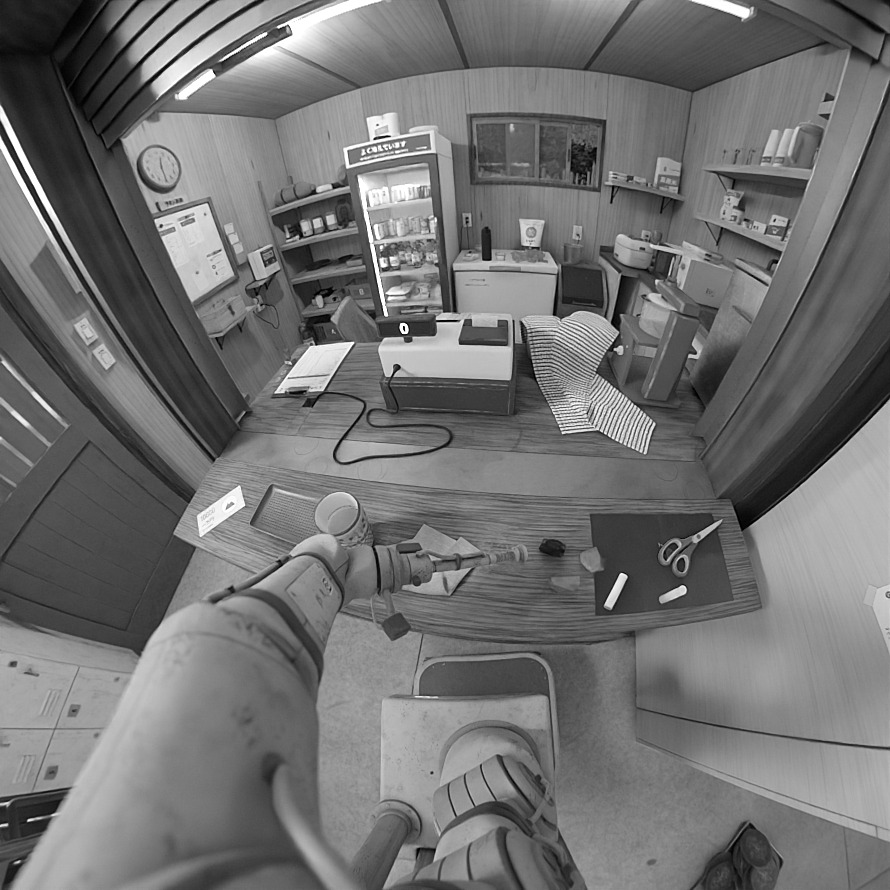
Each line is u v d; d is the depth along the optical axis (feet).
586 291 6.456
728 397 1.756
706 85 2.380
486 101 4.204
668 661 2.238
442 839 0.337
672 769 1.825
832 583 0.796
